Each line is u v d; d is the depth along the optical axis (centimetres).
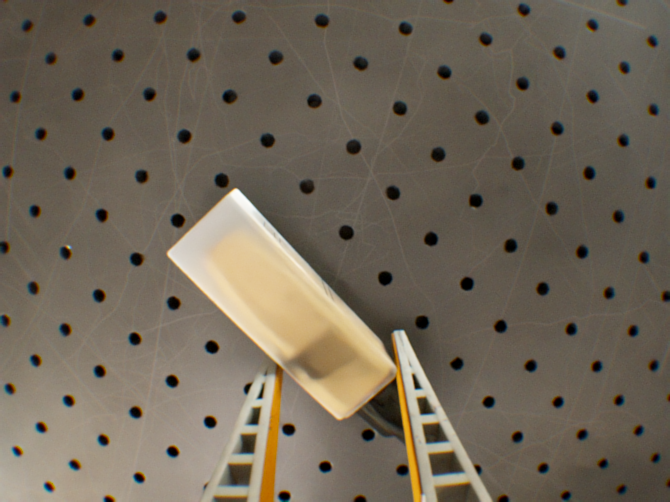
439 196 19.9
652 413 21.1
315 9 19.1
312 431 20.8
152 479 20.9
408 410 15.5
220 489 13.0
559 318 20.5
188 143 19.6
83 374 20.4
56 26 18.9
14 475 20.8
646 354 20.8
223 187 20.9
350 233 21.2
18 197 19.6
